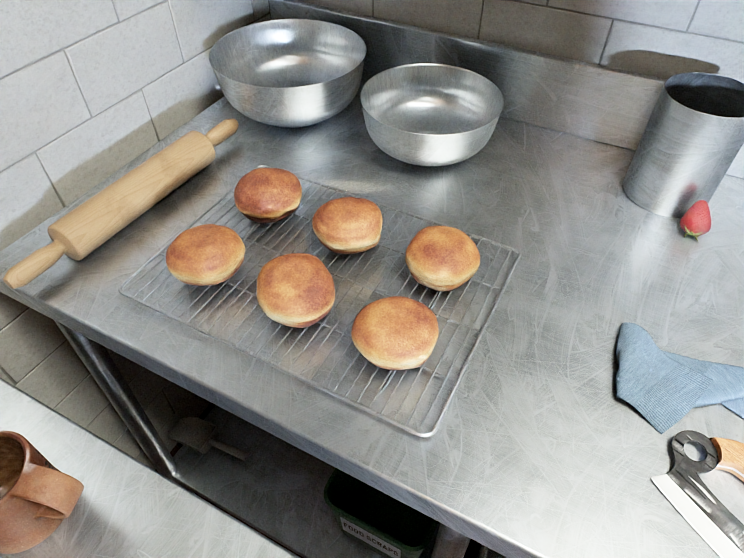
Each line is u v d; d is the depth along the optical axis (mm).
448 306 659
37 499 454
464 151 788
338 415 557
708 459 514
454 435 542
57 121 755
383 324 556
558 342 622
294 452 1241
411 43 949
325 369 596
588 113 883
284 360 604
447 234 650
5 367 817
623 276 694
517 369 596
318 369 577
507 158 873
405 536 1112
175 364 600
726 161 707
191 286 676
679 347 617
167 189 778
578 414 559
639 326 615
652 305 660
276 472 1208
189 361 603
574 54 860
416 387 580
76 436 584
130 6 795
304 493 1176
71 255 696
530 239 741
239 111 887
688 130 684
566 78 863
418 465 521
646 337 609
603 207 789
